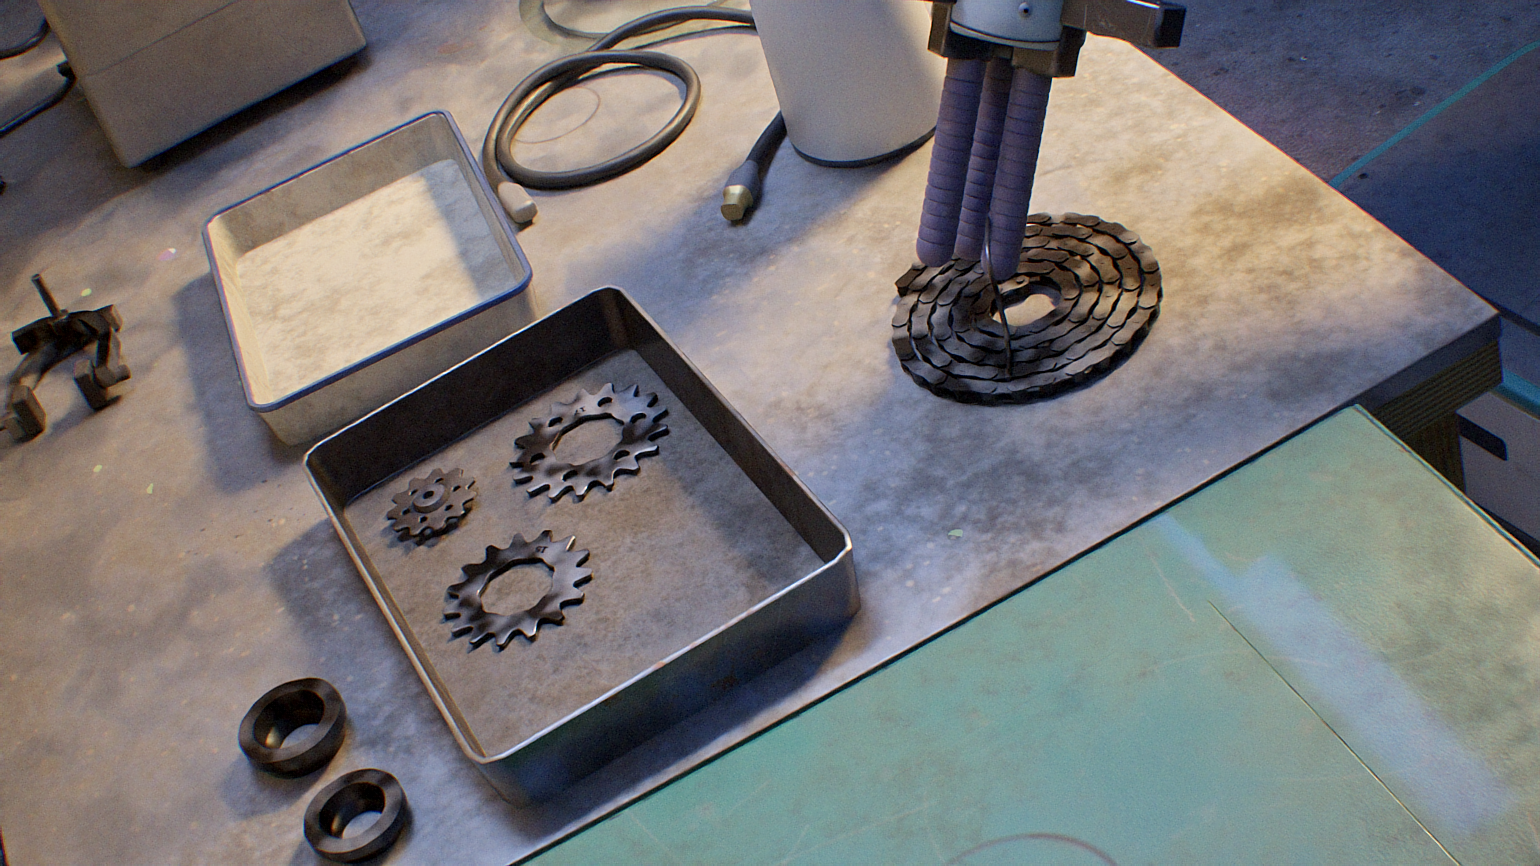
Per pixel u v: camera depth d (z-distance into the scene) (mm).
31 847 939
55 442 1178
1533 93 2075
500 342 1059
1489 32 2633
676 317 1093
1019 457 944
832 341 1042
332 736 920
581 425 1047
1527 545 1893
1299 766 756
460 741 862
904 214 1102
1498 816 717
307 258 1237
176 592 1045
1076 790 778
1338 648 794
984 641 850
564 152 1244
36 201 1404
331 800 893
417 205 1244
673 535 968
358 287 1197
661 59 1275
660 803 836
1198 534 859
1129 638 829
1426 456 964
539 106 1292
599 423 1044
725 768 840
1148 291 990
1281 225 1010
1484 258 1918
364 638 980
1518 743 737
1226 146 1068
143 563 1071
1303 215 1011
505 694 924
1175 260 1013
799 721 847
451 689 936
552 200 1209
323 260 1230
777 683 886
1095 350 970
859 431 988
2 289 1329
